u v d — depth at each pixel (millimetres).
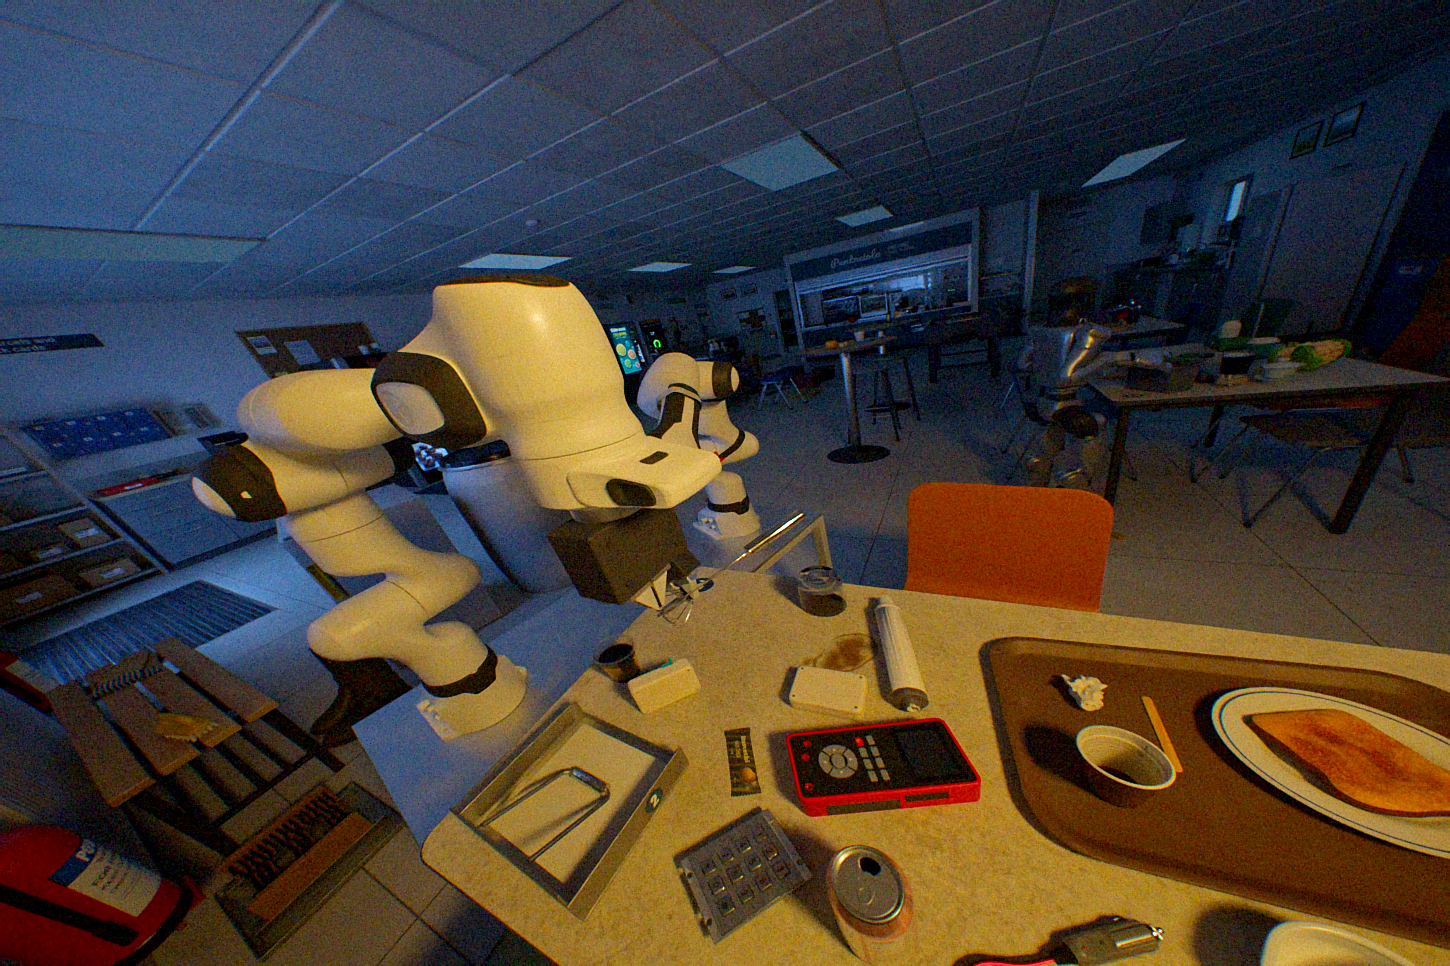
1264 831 413
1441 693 486
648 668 764
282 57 1433
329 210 2661
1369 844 392
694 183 3422
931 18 1871
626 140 2473
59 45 1235
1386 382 1377
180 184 2064
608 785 559
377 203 2689
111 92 1437
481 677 783
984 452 3009
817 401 5597
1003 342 7468
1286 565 1541
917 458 3125
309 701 1786
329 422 411
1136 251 8271
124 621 2923
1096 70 2721
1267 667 553
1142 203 7910
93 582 3416
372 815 1255
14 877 690
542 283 238
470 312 230
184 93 1502
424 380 258
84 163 1776
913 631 736
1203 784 457
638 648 819
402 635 680
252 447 486
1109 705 554
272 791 1399
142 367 3831
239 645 2320
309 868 1069
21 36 1187
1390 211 3768
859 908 345
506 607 2204
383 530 661
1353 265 4010
